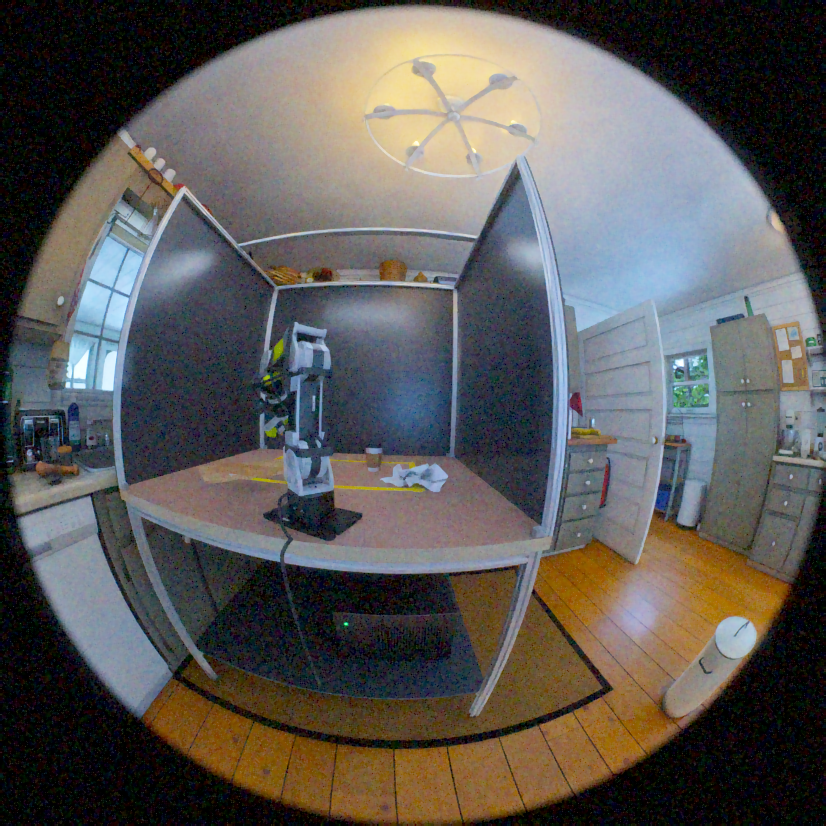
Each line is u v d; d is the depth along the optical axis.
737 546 0.635
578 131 0.446
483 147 0.737
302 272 2.057
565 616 0.944
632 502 1.415
